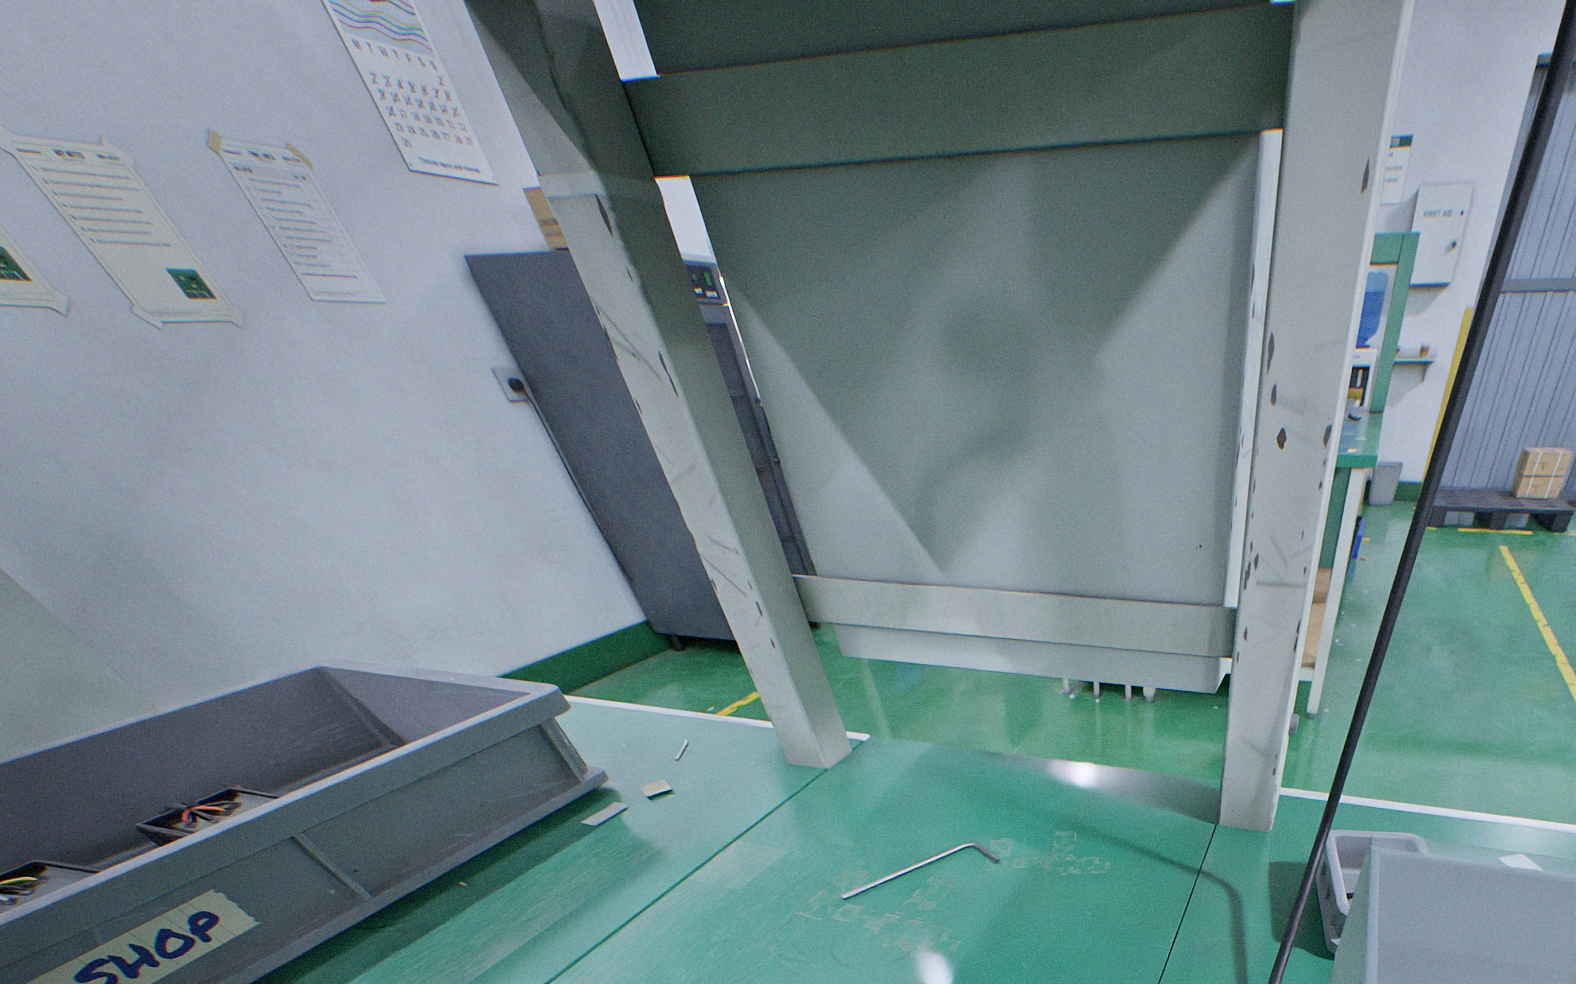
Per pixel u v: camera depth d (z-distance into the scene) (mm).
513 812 452
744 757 541
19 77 1445
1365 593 3666
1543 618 3312
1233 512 374
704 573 2720
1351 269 260
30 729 1370
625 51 2497
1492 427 5427
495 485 2372
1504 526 4912
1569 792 2055
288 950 356
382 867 392
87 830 414
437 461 2212
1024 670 464
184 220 1672
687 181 2794
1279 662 372
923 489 400
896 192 312
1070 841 447
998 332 338
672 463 389
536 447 2467
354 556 2070
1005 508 394
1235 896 400
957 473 388
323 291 1907
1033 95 277
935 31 275
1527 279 4828
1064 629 432
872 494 410
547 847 446
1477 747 2285
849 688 2728
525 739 451
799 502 426
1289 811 471
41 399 1538
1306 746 2303
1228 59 257
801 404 386
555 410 2423
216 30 1664
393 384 2079
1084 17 262
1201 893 403
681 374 358
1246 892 403
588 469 2546
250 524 1863
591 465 2531
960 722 2475
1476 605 3483
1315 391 288
